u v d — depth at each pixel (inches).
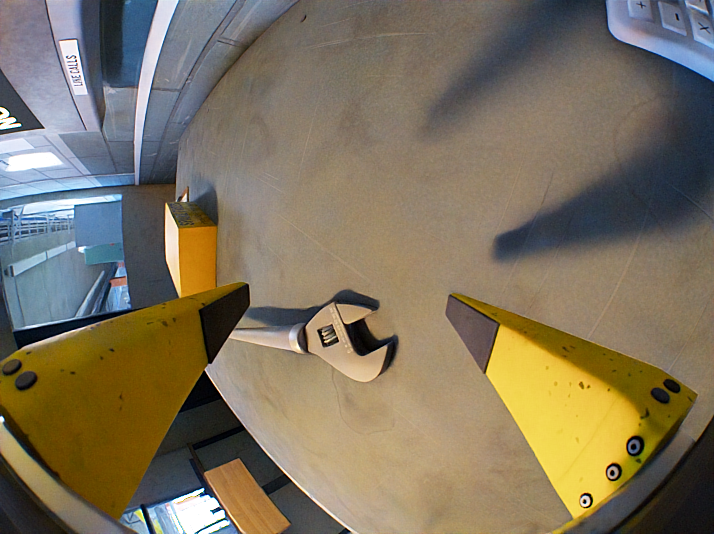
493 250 4.43
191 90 14.16
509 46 3.31
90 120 7.65
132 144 22.09
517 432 4.21
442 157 4.84
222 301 2.85
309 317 8.52
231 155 11.95
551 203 3.58
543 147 3.48
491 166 4.21
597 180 2.93
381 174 5.90
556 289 3.69
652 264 2.38
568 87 2.84
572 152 3.14
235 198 11.80
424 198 5.26
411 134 5.21
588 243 3.21
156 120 17.71
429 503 5.95
